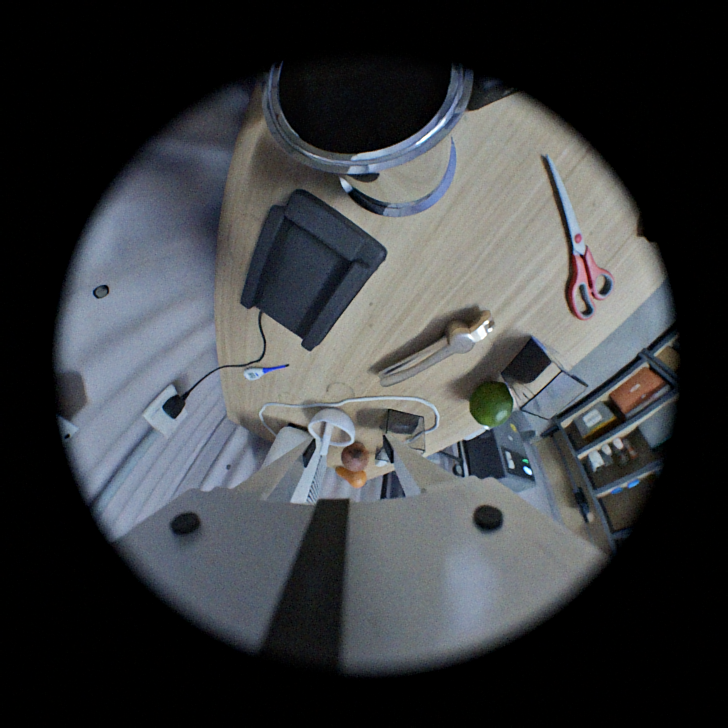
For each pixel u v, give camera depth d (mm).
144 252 107
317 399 373
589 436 1109
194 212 145
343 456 422
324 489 597
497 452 903
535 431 1308
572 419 1328
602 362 994
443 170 97
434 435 392
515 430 1210
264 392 396
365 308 233
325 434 372
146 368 181
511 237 145
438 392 305
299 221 125
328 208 131
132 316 126
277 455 374
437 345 233
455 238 162
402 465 83
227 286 237
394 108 86
